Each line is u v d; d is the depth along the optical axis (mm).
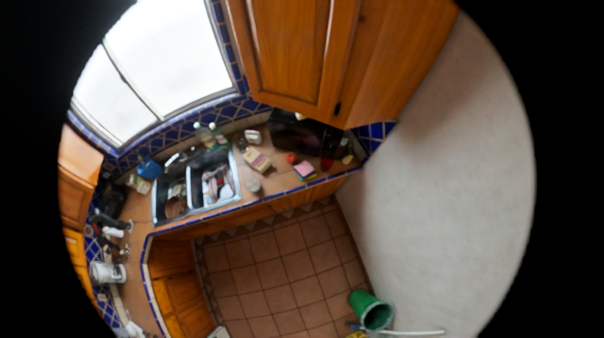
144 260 710
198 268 1431
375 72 300
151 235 768
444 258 428
